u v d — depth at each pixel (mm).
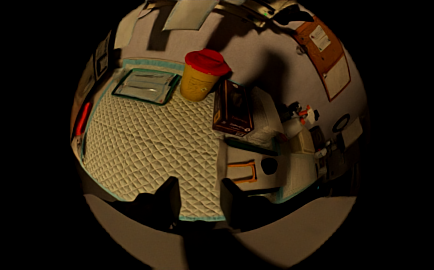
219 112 333
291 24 113
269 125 324
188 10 56
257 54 312
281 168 410
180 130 306
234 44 285
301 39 157
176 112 324
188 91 327
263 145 448
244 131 369
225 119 310
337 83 224
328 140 971
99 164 110
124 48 155
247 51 307
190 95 341
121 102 225
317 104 472
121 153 183
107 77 184
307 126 723
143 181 192
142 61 278
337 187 1715
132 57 235
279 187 370
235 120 325
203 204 241
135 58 245
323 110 500
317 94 401
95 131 125
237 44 283
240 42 273
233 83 421
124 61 221
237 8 106
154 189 199
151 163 226
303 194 1969
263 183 357
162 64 328
